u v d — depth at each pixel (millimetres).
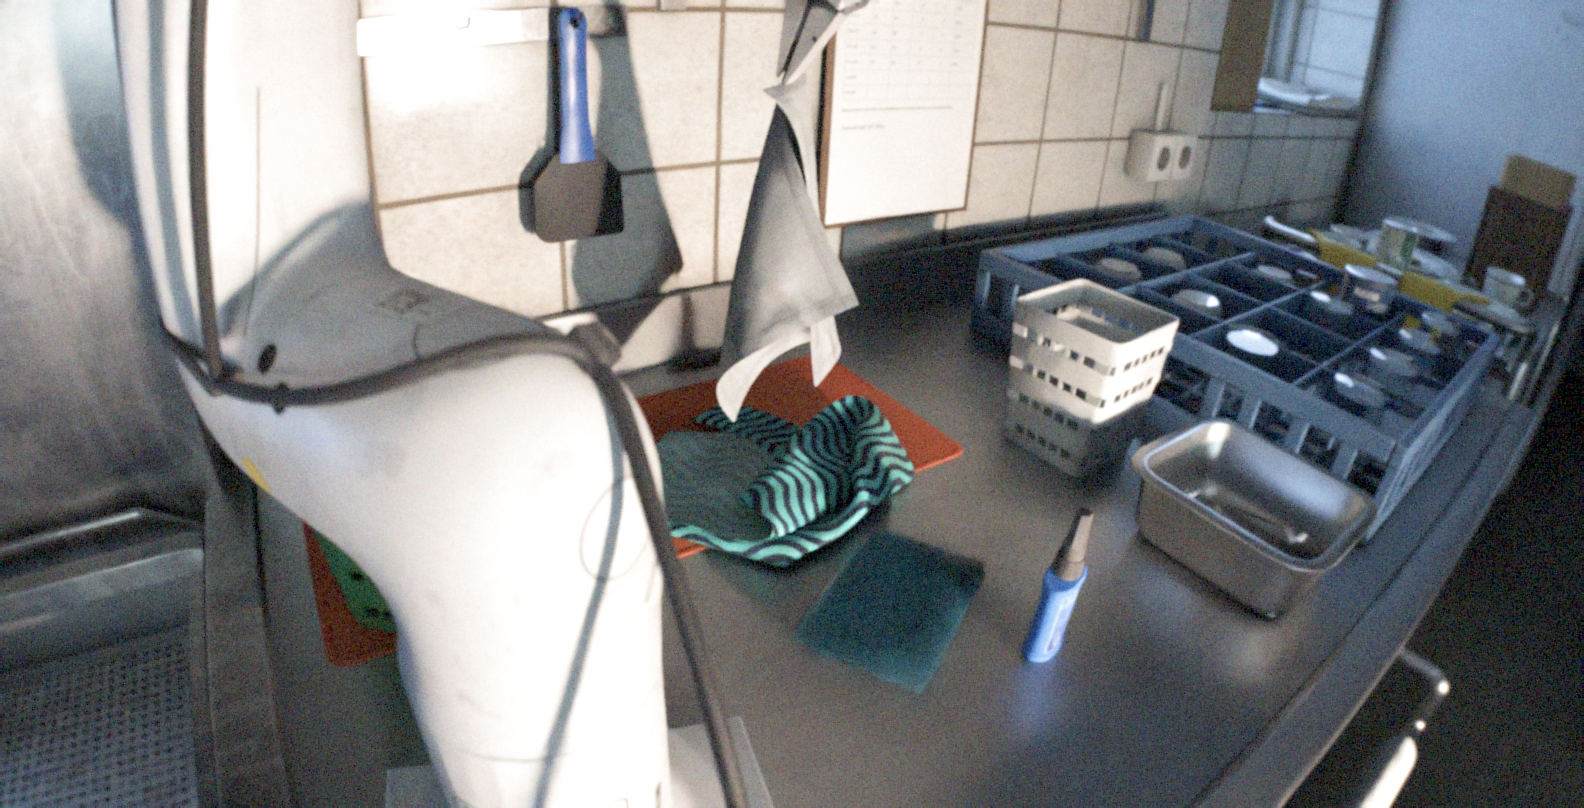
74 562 480
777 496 581
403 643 190
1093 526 614
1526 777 1191
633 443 173
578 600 178
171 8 168
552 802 210
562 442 168
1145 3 1017
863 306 946
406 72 579
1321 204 1690
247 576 500
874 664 476
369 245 240
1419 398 723
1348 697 428
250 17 184
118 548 534
